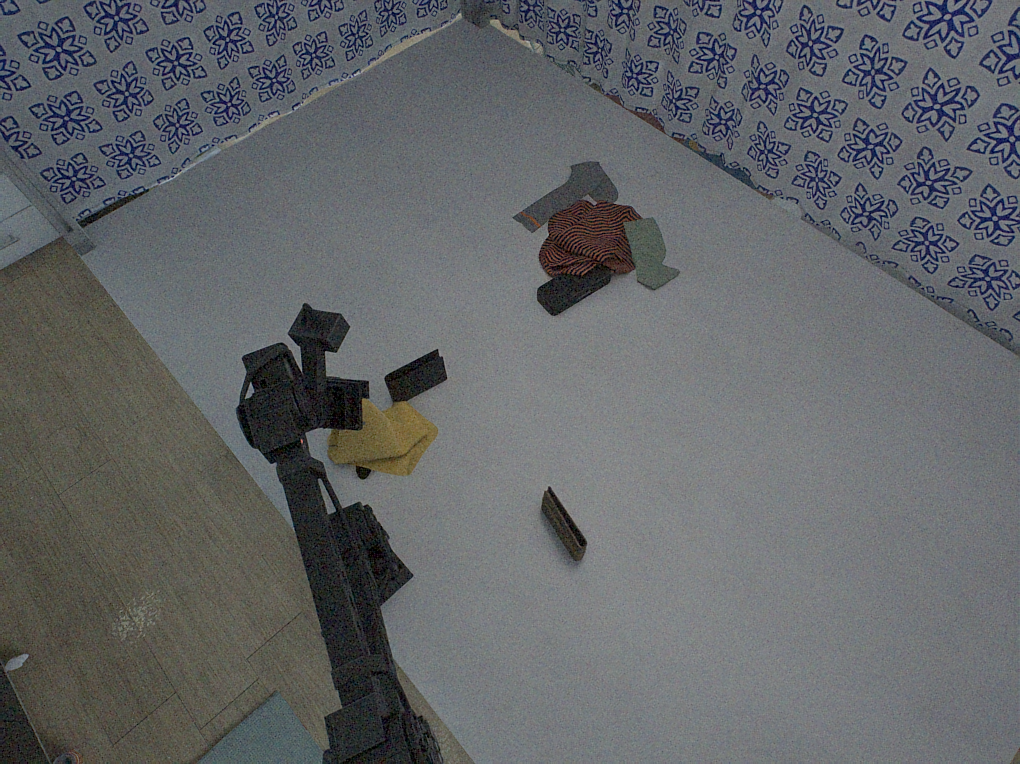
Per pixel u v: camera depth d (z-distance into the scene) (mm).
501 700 943
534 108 1594
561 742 915
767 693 942
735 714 929
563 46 1637
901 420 1156
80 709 1754
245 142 1550
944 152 1099
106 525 2009
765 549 1046
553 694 946
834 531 1058
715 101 1393
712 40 1316
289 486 693
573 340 1253
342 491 1107
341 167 1502
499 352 1242
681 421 1162
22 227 2438
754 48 1263
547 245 1368
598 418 1168
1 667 1703
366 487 1110
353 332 1271
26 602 1897
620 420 1165
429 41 1737
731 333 1255
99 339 2358
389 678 638
